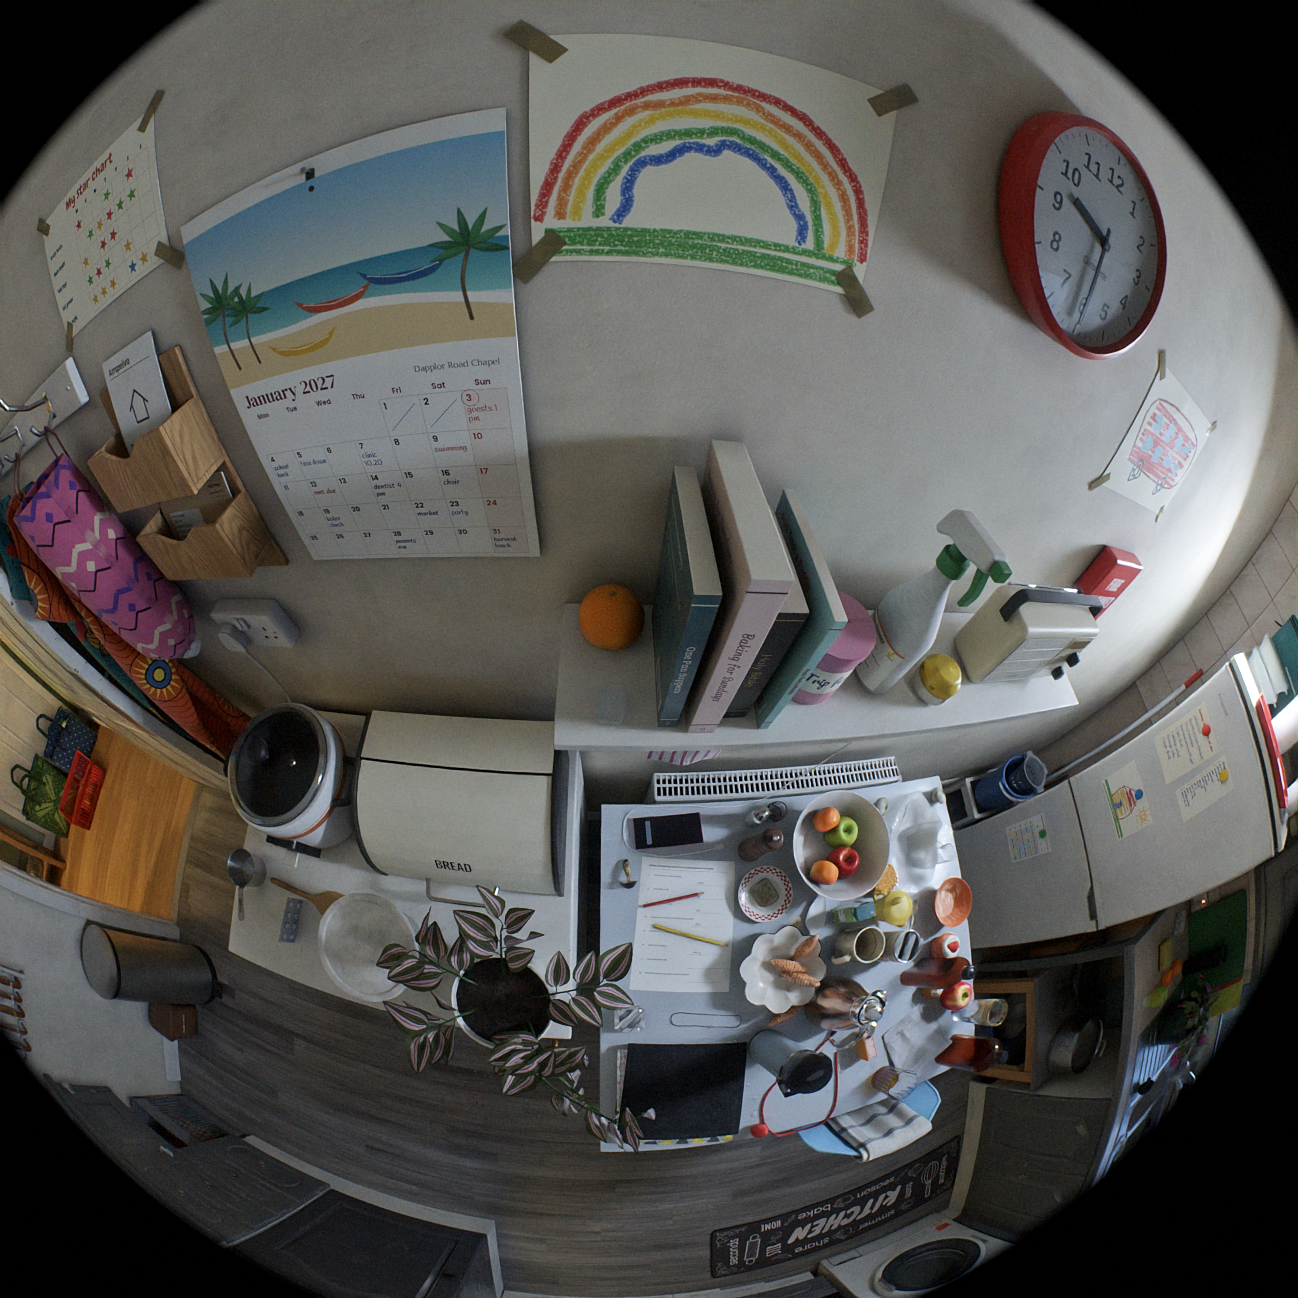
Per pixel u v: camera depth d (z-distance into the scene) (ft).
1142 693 2.929
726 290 0.868
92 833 3.609
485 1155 2.364
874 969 2.244
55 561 0.802
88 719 4.952
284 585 1.716
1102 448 0.990
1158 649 2.432
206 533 1.141
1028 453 1.108
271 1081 2.325
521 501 1.373
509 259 0.788
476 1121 2.697
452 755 2.030
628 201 0.697
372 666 2.291
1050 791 3.122
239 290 0.691
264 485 1.265
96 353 0.618
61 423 0.737
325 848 2.146
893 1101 1.564
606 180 0.655
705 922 2.576
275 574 1.653
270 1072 2.421
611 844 2.921
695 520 1.081
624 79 0.448
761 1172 2.183
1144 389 0.708
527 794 1.956
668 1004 2.215
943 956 2.089
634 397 1.121
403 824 1.882
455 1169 2.134
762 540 0.926
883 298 0.821
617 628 1.519
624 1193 2.087
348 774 2.103
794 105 0.458
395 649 2.141
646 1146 1.497
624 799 4.524
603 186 0.667
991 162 0.406
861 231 0.687
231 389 0.923
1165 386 0.636
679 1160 2.437
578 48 0.377
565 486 1.366
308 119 0.387
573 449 1.256
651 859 2.858
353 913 1.686
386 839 1.881
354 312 0.836
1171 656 2.465
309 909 1.891
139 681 1.657
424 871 1.953
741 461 1.118
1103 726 3.594
